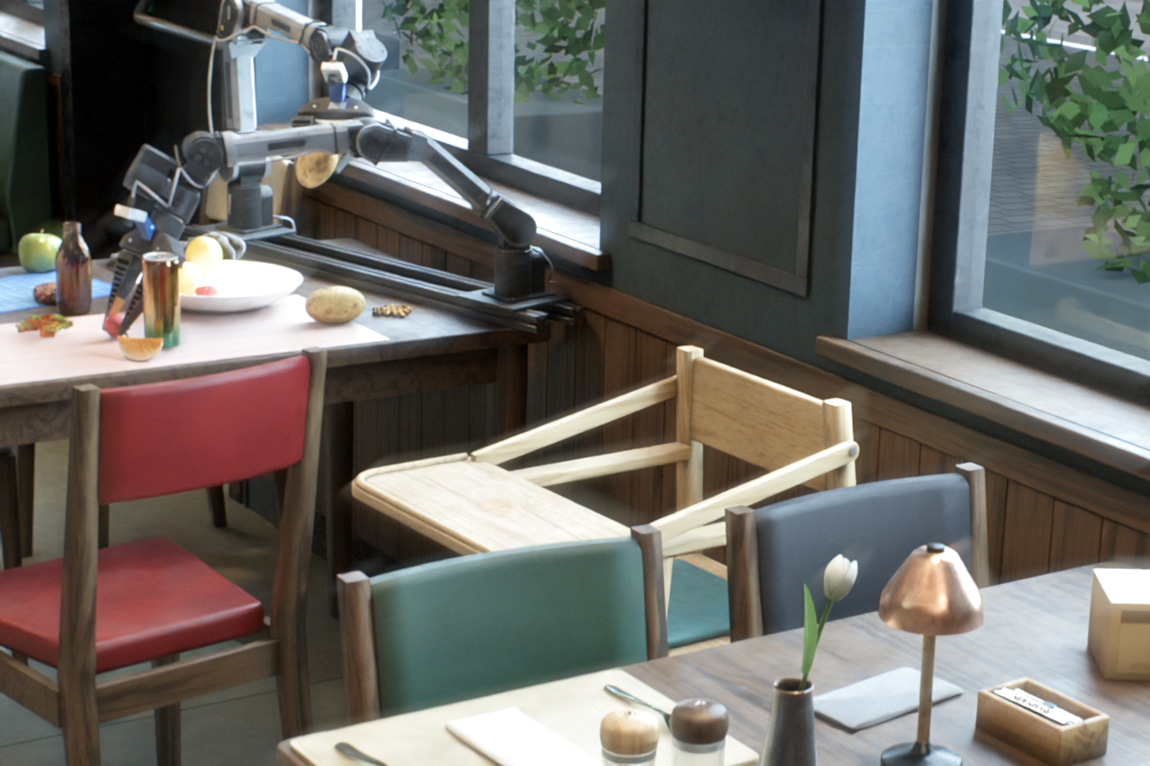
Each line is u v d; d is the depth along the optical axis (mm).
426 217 4593
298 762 2347
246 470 3387
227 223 4558
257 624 3586
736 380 3466
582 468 3453
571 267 4191
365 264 4423
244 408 3342
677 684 2587
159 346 3743
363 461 4954
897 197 3563
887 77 3496
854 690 2576
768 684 2599
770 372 3732
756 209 3720
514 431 4176
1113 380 3340
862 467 3578
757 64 3670
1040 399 3297
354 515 5021
